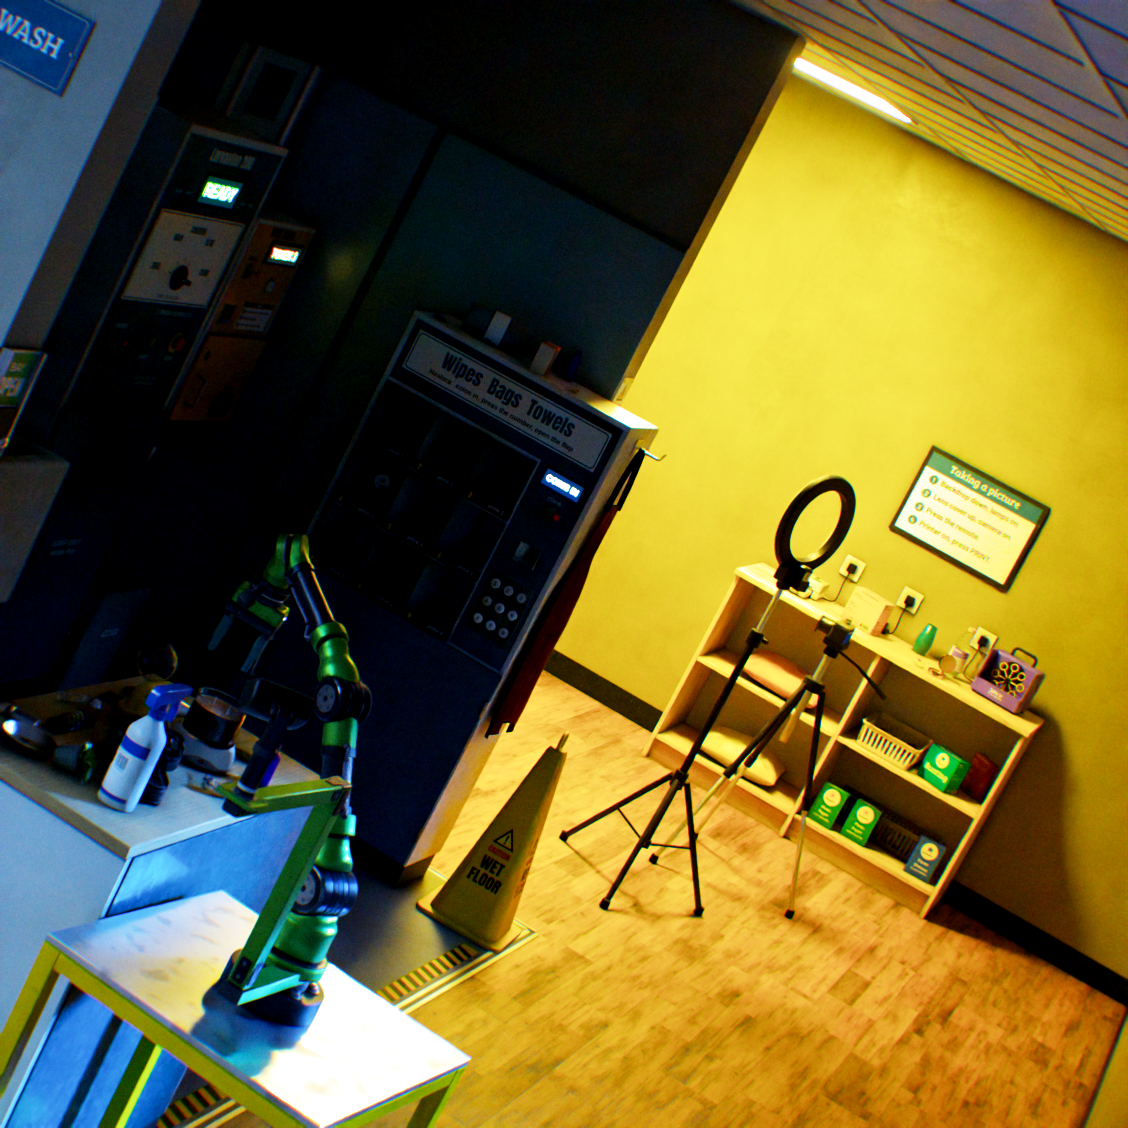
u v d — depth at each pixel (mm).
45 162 3792
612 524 10287
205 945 4095
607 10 7032
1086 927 9755
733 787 9766
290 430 7392
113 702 4589
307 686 7075
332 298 7330
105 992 3809
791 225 9988
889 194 9857
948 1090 7712
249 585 4204
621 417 6857
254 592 4134
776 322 10028
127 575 7343
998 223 9727
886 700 9950
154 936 4029
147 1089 4726
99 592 7054
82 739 4343
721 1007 7458
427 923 6955
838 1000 8060
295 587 4121
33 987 3859
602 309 7073
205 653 7518
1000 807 9841
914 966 8849
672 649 10233
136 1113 4742
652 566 10242
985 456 9791
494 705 6983
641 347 7082
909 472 9889
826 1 5010
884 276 9880
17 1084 4088
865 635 9609
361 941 6592
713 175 6960
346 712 3978
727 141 6943
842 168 9910
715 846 9106
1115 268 9592
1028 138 6246
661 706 10260
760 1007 7627
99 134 3764
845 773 10018
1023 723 9444
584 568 6966
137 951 3942
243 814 3446
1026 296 9707
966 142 8295
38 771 4100
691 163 6978
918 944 9148
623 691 10304
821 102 9923
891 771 9958
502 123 7147
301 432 7383
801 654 10050
